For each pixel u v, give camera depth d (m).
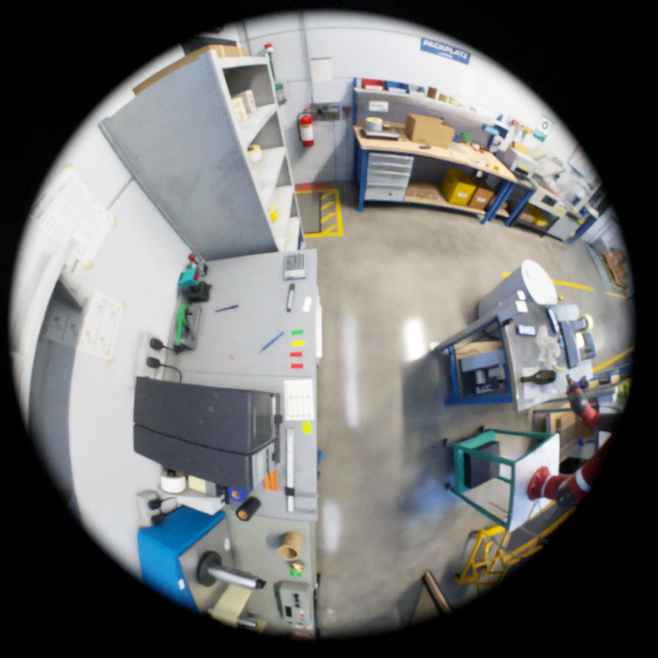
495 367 1.210
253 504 0.544
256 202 0.727
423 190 2.029
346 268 1.969
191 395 0.465
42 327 0.196
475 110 1.004
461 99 1.040
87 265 0.346
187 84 0.225
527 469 0.526
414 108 1.344
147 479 0.478
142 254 0.598
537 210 1.932
